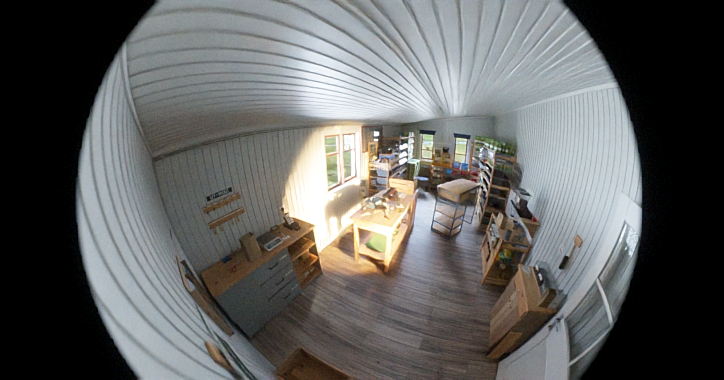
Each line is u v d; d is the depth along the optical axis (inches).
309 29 15.60
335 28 16.67
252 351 36.76
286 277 71.73
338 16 13.94
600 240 12.59
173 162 35.04
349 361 50.86
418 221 152.76
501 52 19.82
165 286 9.58
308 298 81.76
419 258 108.83
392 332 63.28
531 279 39.63
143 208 11.68
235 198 60.33
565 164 35.44
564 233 33.31
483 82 42.65
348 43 21.64
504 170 104.68
